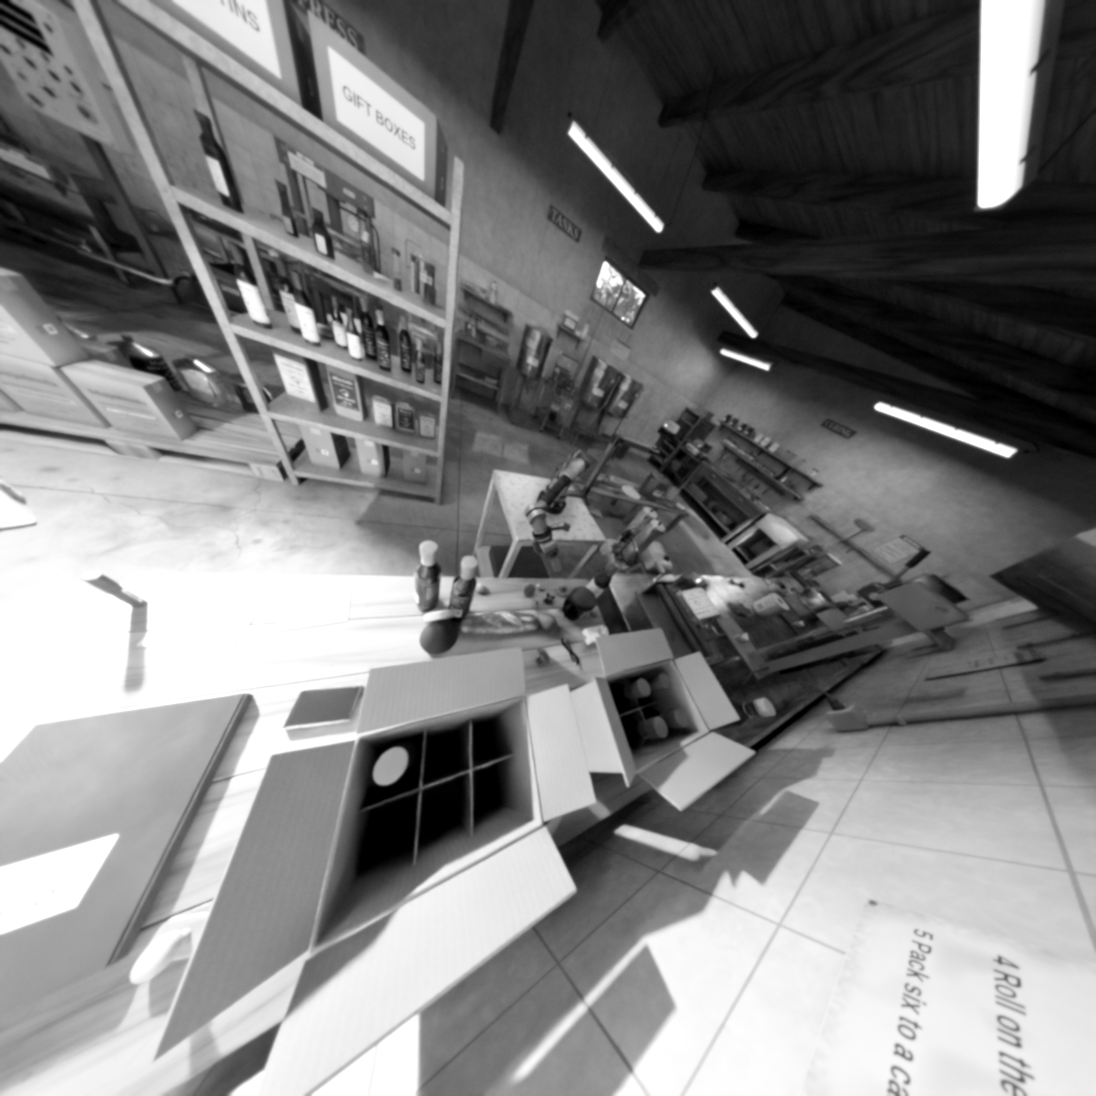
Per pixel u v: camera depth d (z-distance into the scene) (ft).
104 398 3.798
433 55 6.979
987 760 1.272
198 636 1.547
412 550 5.473
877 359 11.098
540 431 14.104
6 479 3.450
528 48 7.227
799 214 8.493
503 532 7.149
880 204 5.647
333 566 4.539
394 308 10.663
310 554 4.508
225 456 4.630
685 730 1.739
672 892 1.113
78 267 7.061
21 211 6.730
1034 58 2.140
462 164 2.899
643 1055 0.638
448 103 7.560
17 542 3.106
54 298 5.944
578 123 6.300
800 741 2.322
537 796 1.031
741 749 1.394
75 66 5.110
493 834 1.023
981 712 1.686
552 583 3.180
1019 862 0.783
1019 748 1.280
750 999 0.677
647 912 1.053
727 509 16.597
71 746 1.110
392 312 10.741
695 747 1.429
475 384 13.712
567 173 9.104
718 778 1.182
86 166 6.933
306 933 0.642
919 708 2.167
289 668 1.633
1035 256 3.473
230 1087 0.893
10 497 3.110
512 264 10.547
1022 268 3.550
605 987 0.823
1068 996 0.499
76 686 1.256
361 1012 0.535
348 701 1.622
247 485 4.868
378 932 0.666
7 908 0.867
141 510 3.873
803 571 12.878
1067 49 2.713
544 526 2.381
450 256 3.421
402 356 4.606
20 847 0.938
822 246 5.596
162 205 7.643
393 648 1.961
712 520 17.283
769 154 7.337
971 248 3.925
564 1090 0.623
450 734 1.748
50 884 0.918
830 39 4.423
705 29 5.720
